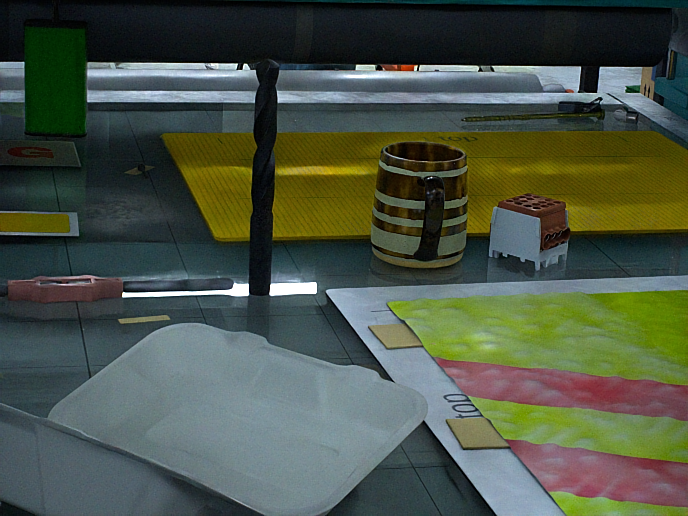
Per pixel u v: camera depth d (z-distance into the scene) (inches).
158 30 76.70
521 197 60.80
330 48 78.89
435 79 90.85
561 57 81.67
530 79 92.03
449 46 79.96
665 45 82.13
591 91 203.54
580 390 48.40
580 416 46.48
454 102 85.32
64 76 73.51
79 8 75.74
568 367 49.98
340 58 79.62
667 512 41.08
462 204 58.93
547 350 51.15
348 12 78.34
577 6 80.75
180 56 77.98
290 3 77.80
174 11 76.65
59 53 73.21
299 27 77.98
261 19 77.52
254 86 88.36
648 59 82.70
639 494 41.88
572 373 49.50
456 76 91.35
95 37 76.29
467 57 80.74
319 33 78.29
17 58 76.76
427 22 79.19
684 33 82.89
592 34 81.06
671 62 86.15
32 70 73.42
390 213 58.59
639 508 41.25
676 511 41.15
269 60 53.24
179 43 77.26
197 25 76.98
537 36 80.53
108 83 86.84
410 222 58.31
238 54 78.36
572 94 88.65
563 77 274.51
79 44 73.15
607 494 41.85
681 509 41.23
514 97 87.20
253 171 54.22
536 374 49.29
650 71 191.49
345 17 78.33
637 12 81.36
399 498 42.40
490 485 42.15
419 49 79.80
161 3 76.54
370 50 79.37
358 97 85.31
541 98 87.30
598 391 48.45
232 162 71.02
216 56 78.31
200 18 76.93
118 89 86.74
